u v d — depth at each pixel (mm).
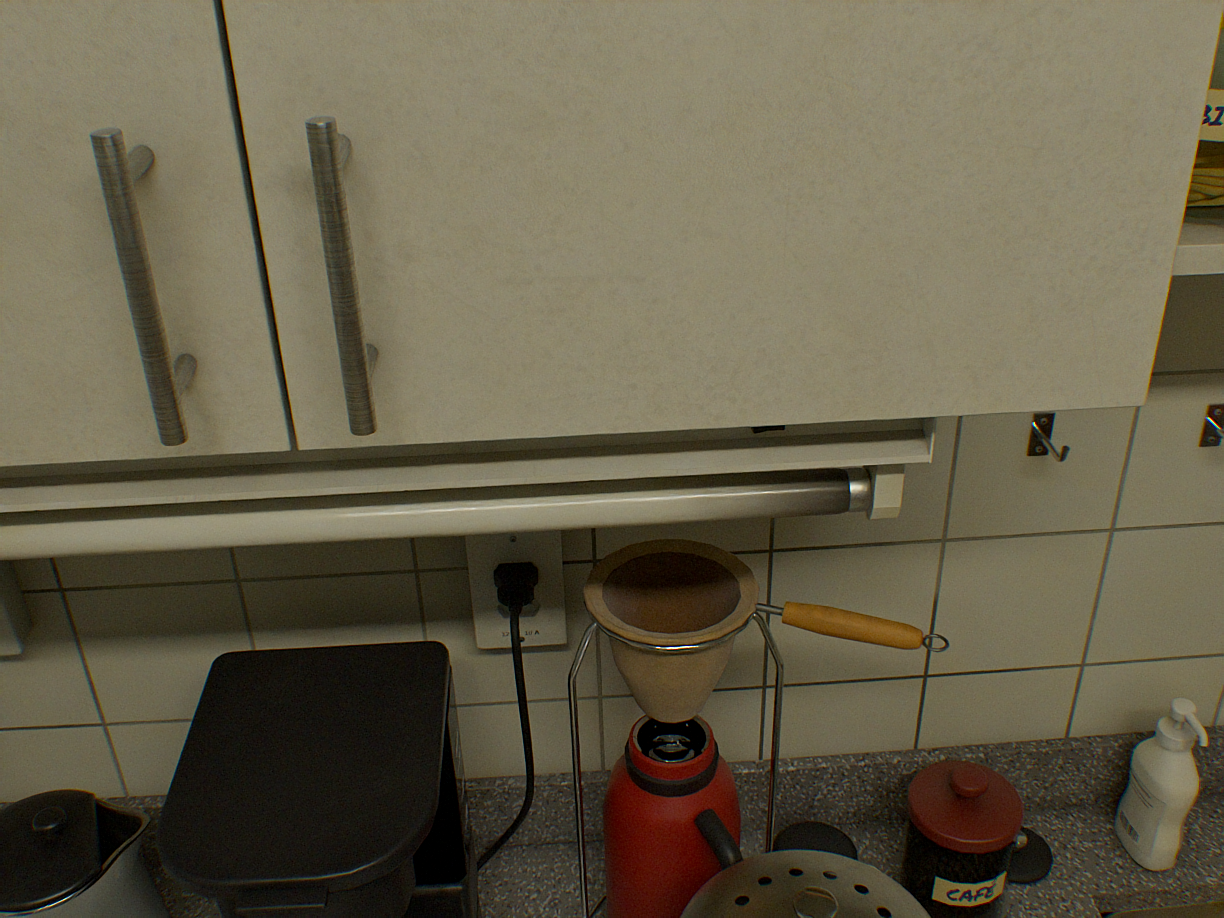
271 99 493
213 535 644
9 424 558
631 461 622
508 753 1122
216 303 535
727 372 567
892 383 576
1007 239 543
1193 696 1141
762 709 1113
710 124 509
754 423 582
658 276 542
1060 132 519
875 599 1058
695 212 528
